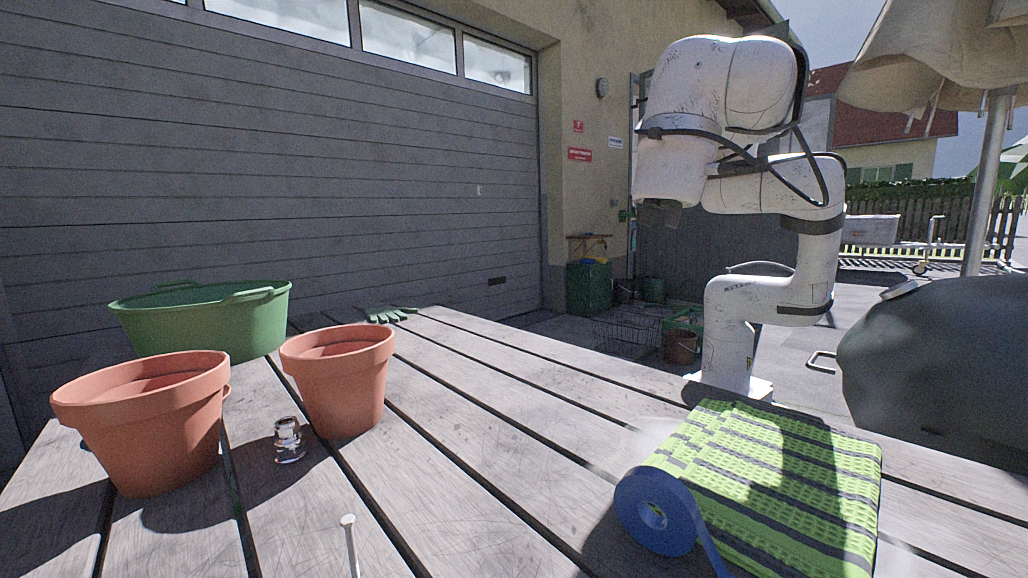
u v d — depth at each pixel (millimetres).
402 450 452
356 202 2584
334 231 2507
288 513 359
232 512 363
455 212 3141
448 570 295
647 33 4279
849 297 4060
